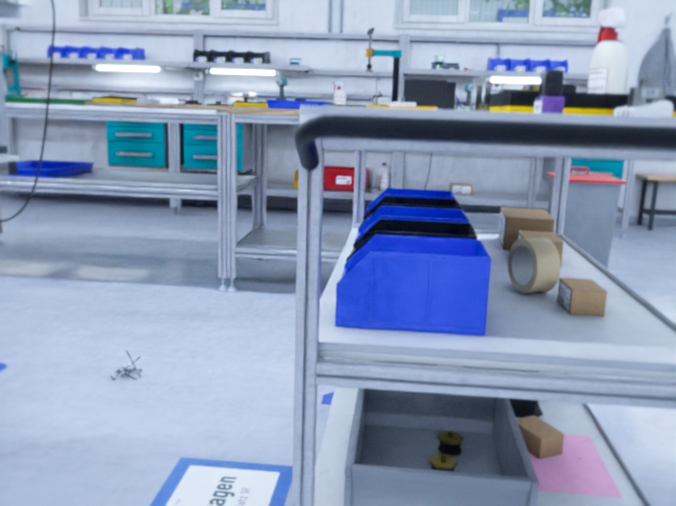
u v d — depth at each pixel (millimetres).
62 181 3367
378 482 1070
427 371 933
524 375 936
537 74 5457
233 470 1716
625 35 5638
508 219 1709
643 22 5605
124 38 6020
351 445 1127
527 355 942
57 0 6005
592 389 913
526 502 1054
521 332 1077
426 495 1067
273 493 1620
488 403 1421
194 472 1701
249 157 5648
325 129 779
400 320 1061
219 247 3316
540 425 1389
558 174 1900
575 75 5433
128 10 6070
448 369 944
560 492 1228
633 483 1263
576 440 1427
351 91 5935
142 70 5791
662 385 913
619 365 933
